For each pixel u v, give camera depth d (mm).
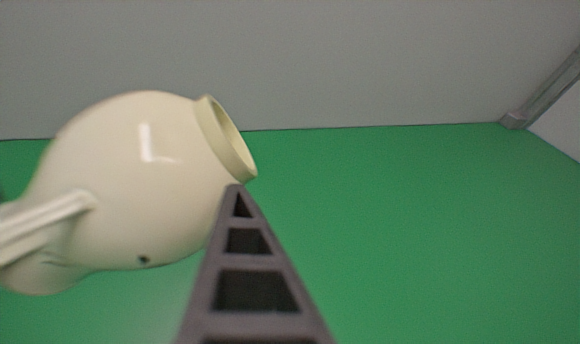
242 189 73
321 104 506
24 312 241
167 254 75
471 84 576
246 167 82
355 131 565
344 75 470
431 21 435
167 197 66
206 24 349
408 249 359
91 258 71
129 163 63
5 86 340
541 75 619
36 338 228
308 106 501
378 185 447
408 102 565
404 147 549
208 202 74
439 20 437
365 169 474
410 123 621
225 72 407
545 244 406
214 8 338
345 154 498
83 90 369
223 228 56
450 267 348
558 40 547
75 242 67
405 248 360
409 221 398
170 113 73
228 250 58
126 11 315
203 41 364
